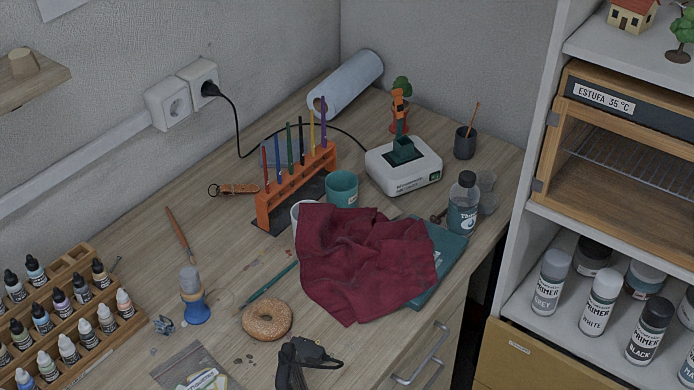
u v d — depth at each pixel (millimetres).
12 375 1146
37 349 1177
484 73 1672
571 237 1729
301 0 1698
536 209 1348
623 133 1154
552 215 1332
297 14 1708
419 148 1578
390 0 1723
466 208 1389
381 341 1264
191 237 1450
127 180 1473
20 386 1128
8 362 1143
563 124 1217
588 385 1487
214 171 1600
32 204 1300
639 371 1453
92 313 1239
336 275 1367
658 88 1125
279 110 1769
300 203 1402
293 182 1476
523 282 1625
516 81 1630
